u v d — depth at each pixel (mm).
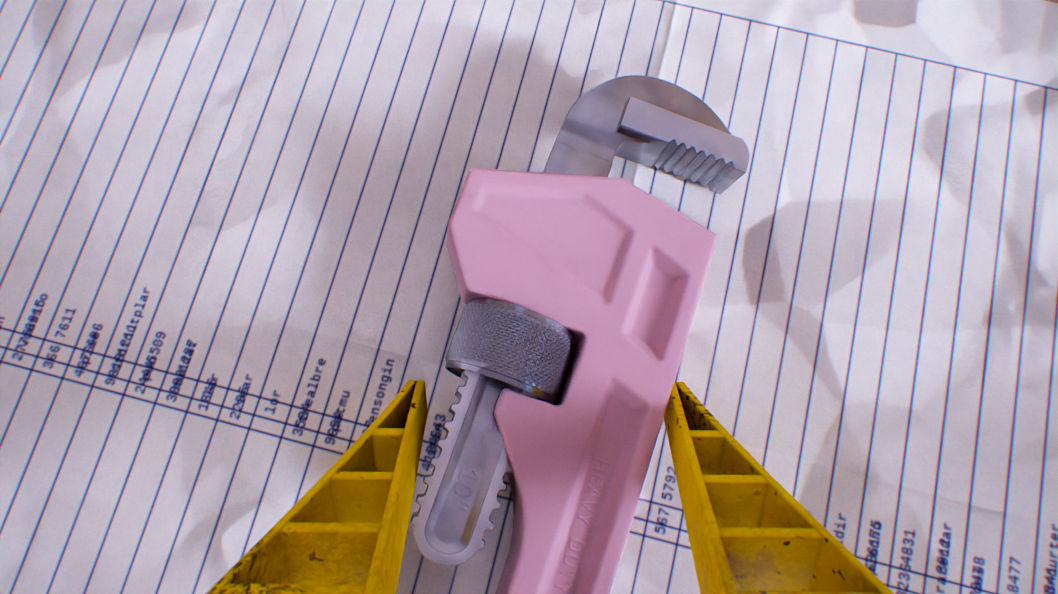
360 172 216
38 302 206
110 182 215
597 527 175
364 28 227
